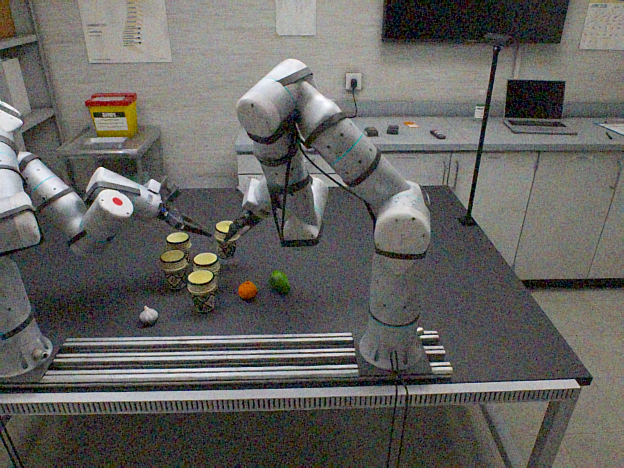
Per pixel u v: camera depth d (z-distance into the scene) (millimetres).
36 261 1711
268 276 1630
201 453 1862
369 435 1940
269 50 2639
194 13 2540
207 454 1858
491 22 2524
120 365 1233
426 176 2447
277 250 1786
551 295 2803
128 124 2575
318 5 2537
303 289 1562
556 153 2404
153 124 2817
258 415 2029
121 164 2928
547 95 2655
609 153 2410
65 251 1775
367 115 2803
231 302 1499
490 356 1284
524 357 1280
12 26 2448
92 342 1284
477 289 1563
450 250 1788
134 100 2603
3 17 2368
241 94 2748
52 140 2845
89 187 1355
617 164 2439
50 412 1165
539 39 2569
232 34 2595
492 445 1894
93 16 2529
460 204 2155
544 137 2450
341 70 2699
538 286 2874
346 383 1199
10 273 1096
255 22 2569
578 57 2691
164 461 1829
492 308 1473
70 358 1236
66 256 1743
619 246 2674
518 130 2505
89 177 2962
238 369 1198
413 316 1146
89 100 2517
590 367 2277
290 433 1948
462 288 1568
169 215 1471
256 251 1779
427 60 2683
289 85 1025
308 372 1190
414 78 2729
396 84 2742
